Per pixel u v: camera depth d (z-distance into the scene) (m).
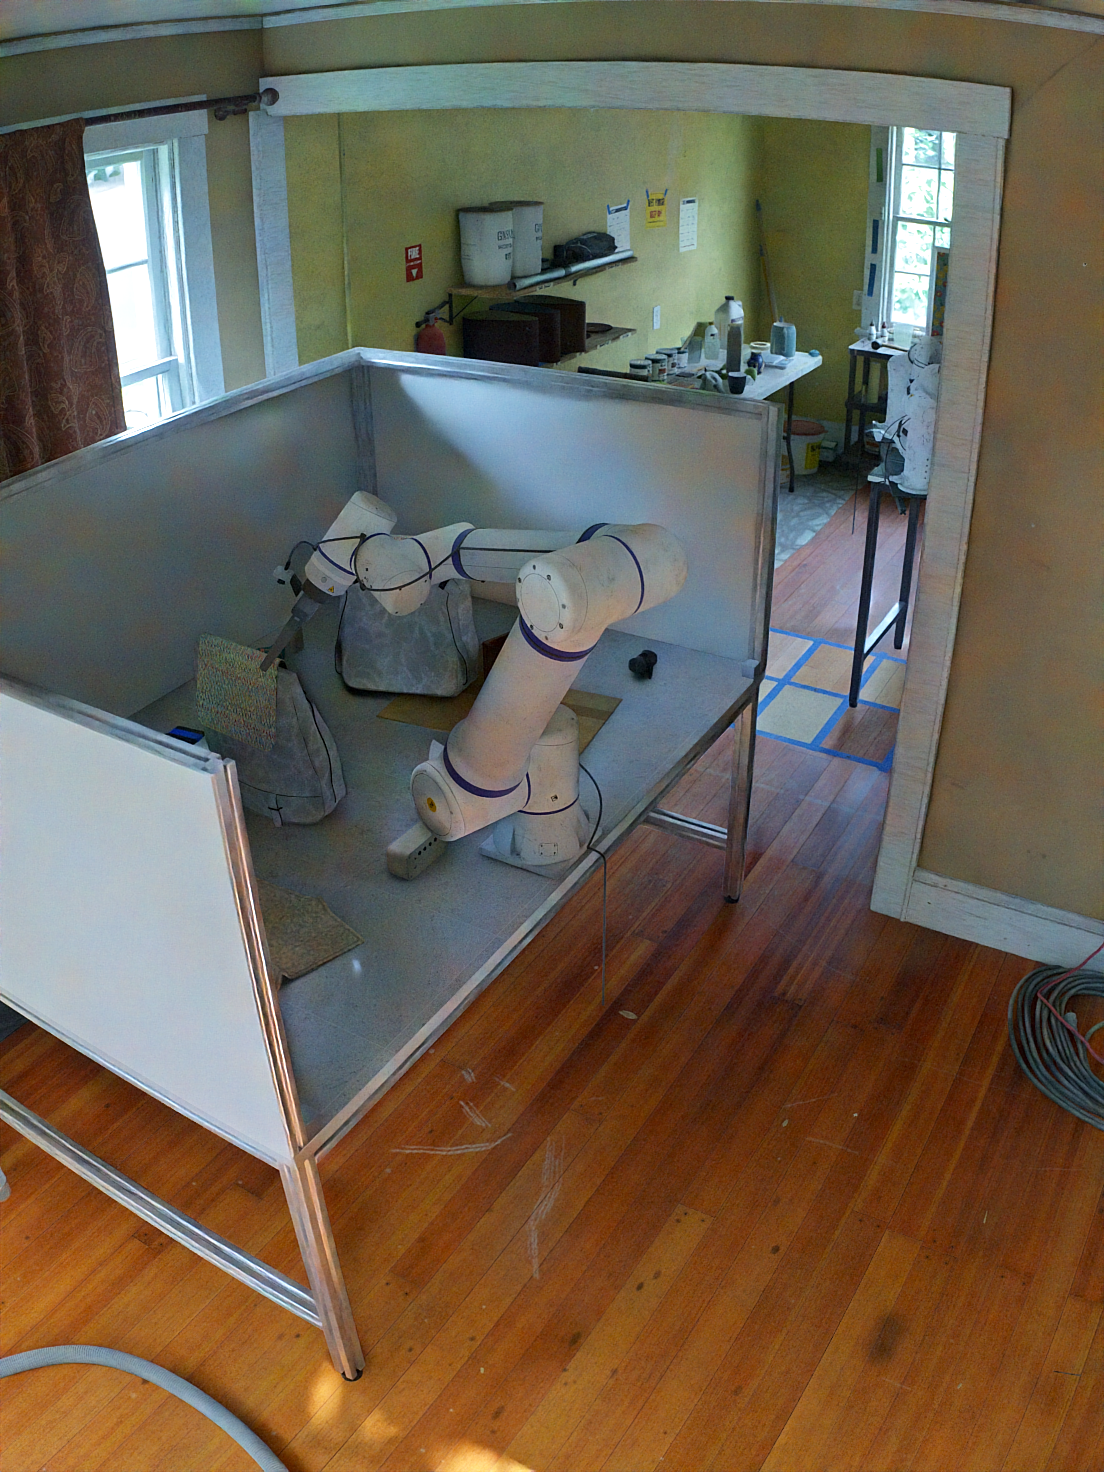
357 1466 2.080
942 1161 2.745
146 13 2.593
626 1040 3.140
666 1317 2.405
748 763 3.377
